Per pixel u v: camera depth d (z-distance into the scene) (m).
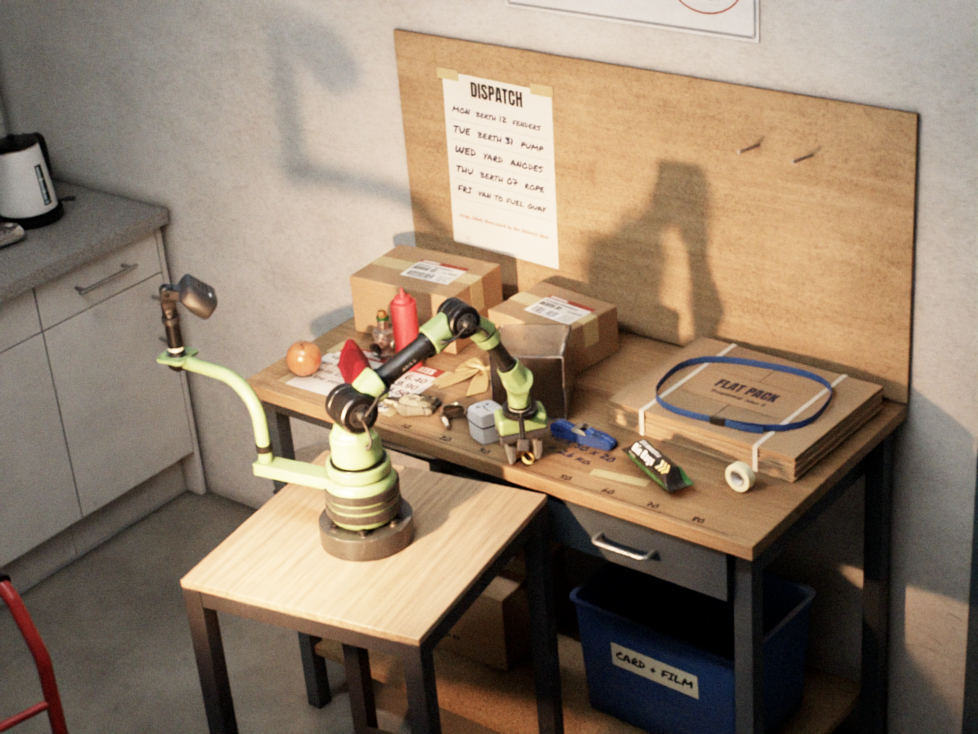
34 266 4.623
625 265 3.991
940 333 3.583
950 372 3.606
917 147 3.436
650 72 3.732
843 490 3.686
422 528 3.451
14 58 5.055
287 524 3.499
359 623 3.192
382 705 4.400
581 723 3.994
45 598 4.919
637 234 3.934
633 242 3.950
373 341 4.123
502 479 3.654
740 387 3.688
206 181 4.769
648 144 3.813
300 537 3.455
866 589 3.881
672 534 3.384
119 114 4.874
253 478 5.195
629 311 4.040
